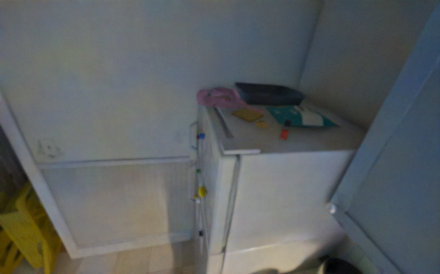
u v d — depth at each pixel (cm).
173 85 109.8
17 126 100.3
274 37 109.6
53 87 96.4
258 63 115.0
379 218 49.0
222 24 100.1
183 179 146.7
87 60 94.1
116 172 129.7
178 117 120.3
